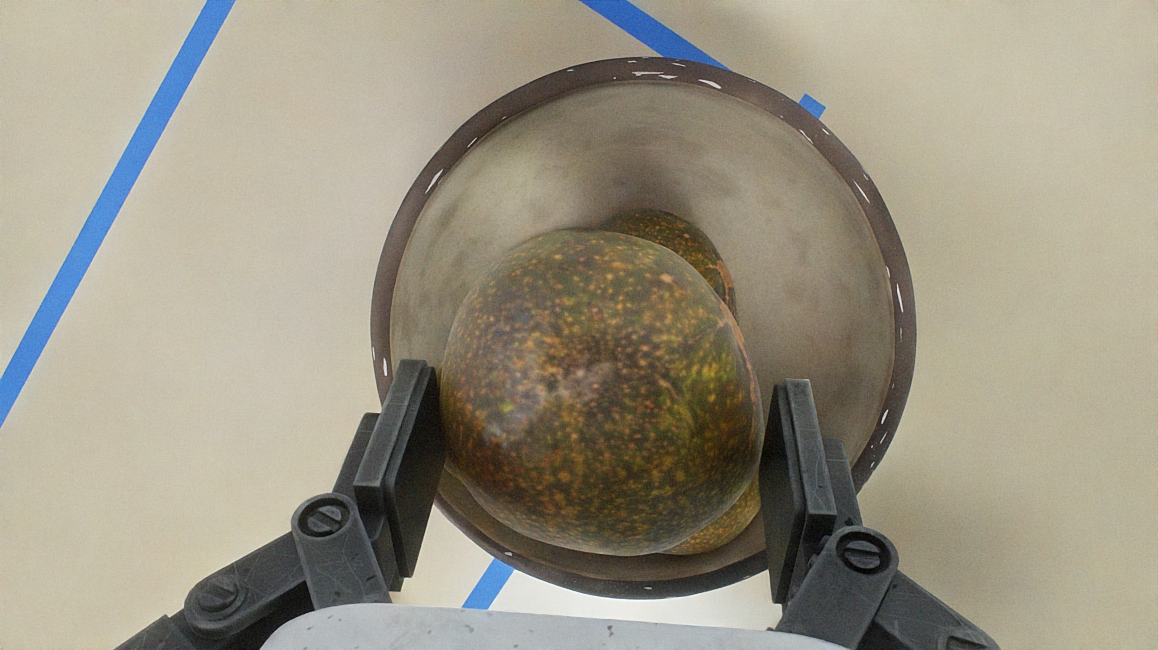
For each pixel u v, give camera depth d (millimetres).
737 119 366
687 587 353
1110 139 416
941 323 430
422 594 460
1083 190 420
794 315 410
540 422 164
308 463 454
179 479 459
